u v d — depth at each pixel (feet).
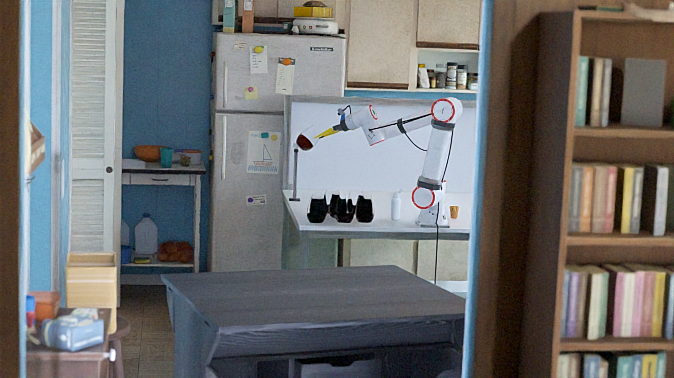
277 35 22.777
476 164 10.933
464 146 23.121
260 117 22.763
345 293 14.442
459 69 25.882
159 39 24.919
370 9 24.380
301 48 22.688
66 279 12.588
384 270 15.925
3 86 9.943
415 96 25.855
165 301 24.112
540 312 10.335
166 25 24.896
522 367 10.821
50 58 16.693
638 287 10.276
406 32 24.541
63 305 18.594
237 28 23.645
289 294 14.272
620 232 10.238
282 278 15.169
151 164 24.227
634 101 10.371
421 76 25.081
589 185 10.117
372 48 24.498
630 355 10.286
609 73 9.996
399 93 25.796
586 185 10.113
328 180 22.913
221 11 23.968
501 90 10.551
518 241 10.812
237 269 23.115
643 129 9.947
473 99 26.046
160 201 25.396
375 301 14.074
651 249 10.928
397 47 24.561
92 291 12.657
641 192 10.189
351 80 24.536
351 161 22.911
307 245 18.727
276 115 22.805
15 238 10.133
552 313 10.015
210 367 13.345
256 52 22.531
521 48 10.563
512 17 10.472
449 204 21.594
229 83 22.589
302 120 22.694
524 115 10.653
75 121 19.264
